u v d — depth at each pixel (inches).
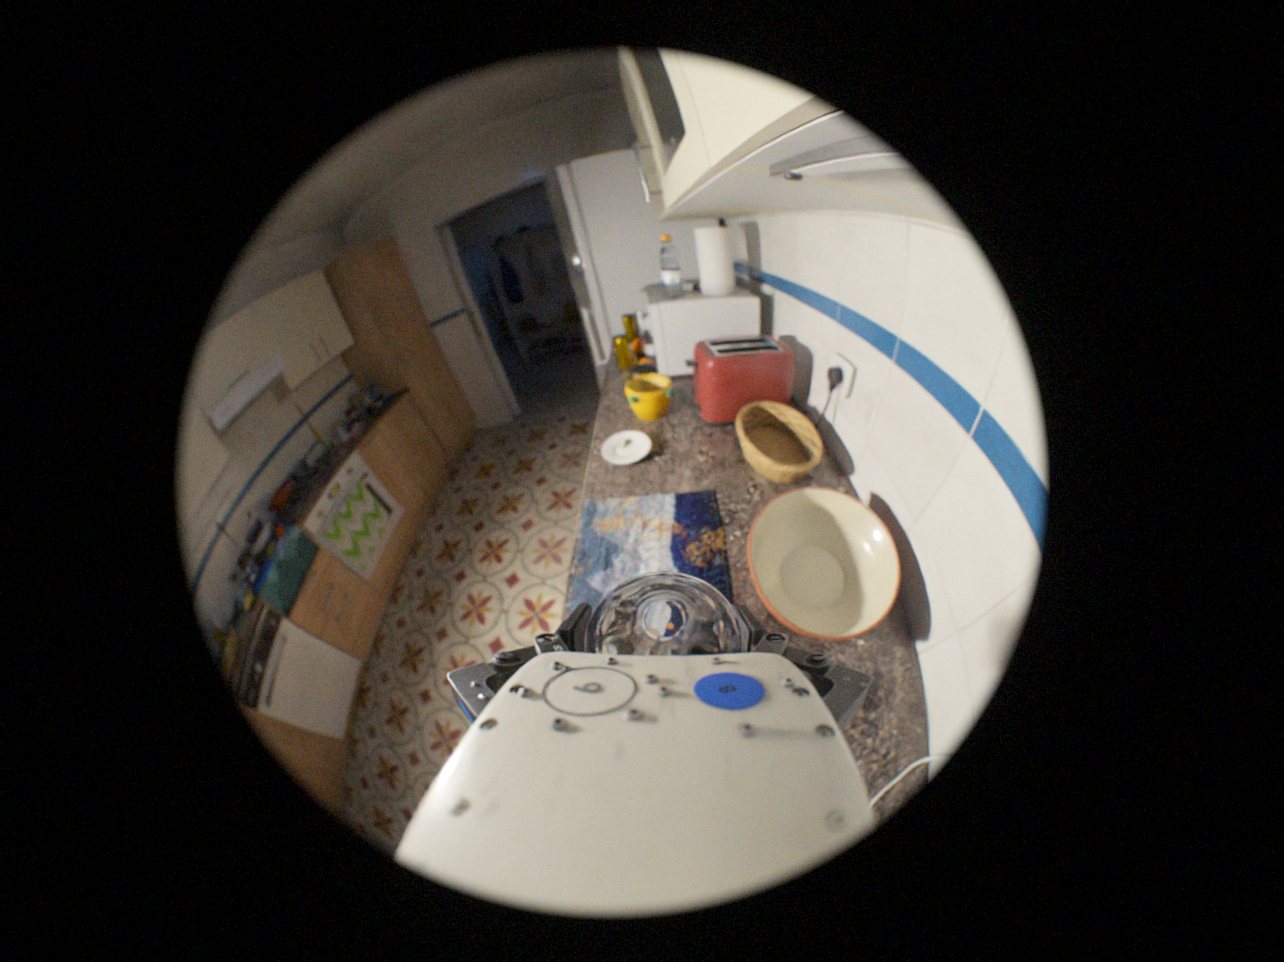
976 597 6.02
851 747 7.98
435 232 60.12
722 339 27.40
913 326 9.62
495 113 28.86
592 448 30.79
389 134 18.16
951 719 4.40
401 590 65.37
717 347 25.97
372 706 41.21
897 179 2.31
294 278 37.89
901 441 13.39
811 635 11.31
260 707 14.52
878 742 7.30
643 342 39.83
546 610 56.09
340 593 46.77
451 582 64.93
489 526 75.94
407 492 74.64
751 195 11.70
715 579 18.25
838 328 18.23
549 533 70.27
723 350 25.72
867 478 18.09
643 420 32.49
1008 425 4.25
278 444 45.01
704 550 19.97
